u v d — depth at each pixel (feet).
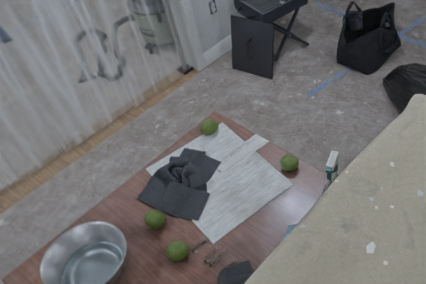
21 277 4.947
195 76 10.960
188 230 5.293
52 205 8.572
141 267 4.997
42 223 8.316
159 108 10.253
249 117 10.009
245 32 10.405
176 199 5.450
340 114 10.017
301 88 10.602
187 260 5.042
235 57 10.901
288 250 3.290
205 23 10.593
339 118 9.936
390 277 3.270
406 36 11.854
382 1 12.969
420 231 3.526
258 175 5.788
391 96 10.000
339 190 3.631
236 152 6.045
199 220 5.365
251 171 5.832
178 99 10.437
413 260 3.354
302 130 9.721
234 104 10.291
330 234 3.373
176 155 6.034
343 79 10.784
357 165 3.823
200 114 10.101
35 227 8.264
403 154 3.900
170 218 5.405
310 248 3.294
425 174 3.868
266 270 3.195
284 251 3.288
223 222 5.341
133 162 9.228
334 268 3.271
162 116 10.083
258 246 5.139
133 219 5.406
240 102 10.330
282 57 11.377
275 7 10.704
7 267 7.753
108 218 5.422
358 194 3.637
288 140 9.539
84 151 9.455
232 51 10.843
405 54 11.361
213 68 11.146
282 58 11.351
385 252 3.378
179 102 10.370
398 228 3.530
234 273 4.883
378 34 10.490
